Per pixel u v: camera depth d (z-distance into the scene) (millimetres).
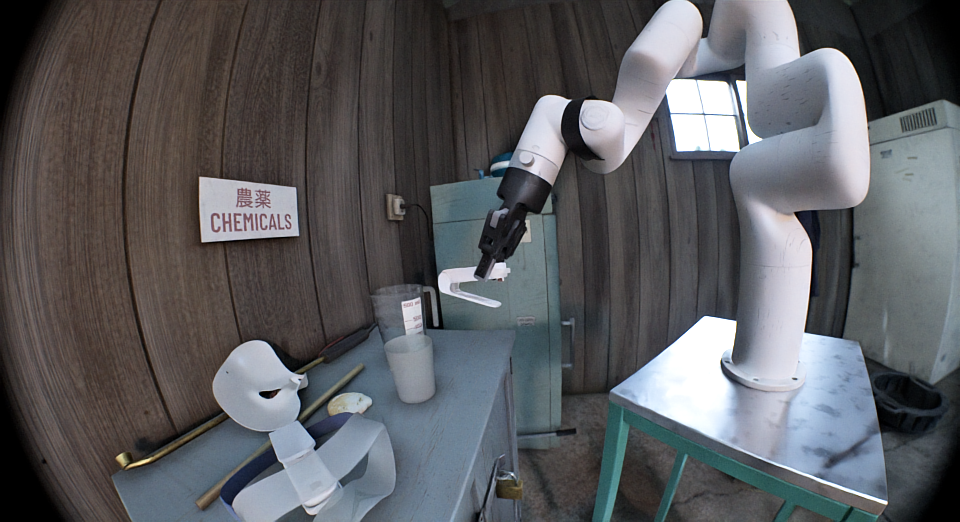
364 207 712
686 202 1312
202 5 207
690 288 1345
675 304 1372
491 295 1060
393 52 851
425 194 1130
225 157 312
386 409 325
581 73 1363
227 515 118
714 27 283
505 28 1421
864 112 115
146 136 184
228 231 315
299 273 479
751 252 246
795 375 201
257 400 282
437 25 1301
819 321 1120
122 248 165
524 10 1380
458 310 1094
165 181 219
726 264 1284
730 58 305
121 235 164
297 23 411
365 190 718
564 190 1453
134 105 159
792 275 201
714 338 370
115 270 155
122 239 164
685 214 1319
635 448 995
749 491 561
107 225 146
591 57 1340
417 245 1030
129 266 175
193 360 244
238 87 317
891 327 655
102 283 138
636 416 265
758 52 219
